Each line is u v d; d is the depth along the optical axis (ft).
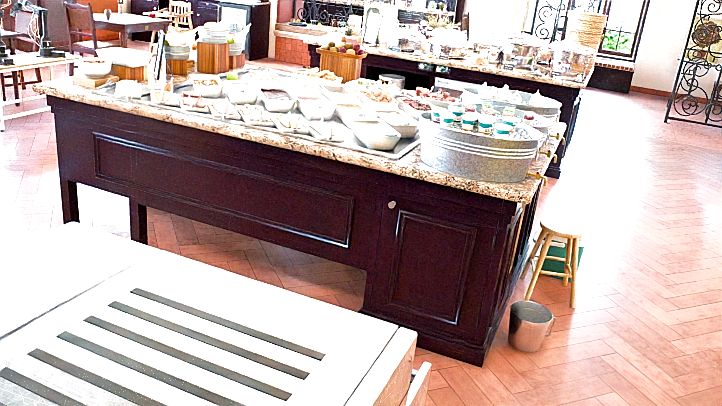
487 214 8.743
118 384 1.541
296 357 1.726
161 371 1.606
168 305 1.901
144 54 12.230
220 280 2.079
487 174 8.497
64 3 23.517
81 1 32.588
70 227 2.331
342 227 9.823
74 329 1.737
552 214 12.906
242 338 1.784
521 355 9.938
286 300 2.003
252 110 10.118
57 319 1.773
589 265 13.348
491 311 9.527
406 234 9.401
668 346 10.584
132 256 2.171
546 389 9.167
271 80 12.576
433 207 9.083
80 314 1.809
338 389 1.616
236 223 10.660
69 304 1.851
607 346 10.415
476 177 8.547
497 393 8.976
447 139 8.505
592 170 20.137
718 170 21.793
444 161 8.675
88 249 2.185
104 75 11.606
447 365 9.503
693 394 9.357
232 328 1.822
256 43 33.096
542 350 10.127
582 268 13.175
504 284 10.247
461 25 37.663
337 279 11.696
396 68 19.881
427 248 9.332
